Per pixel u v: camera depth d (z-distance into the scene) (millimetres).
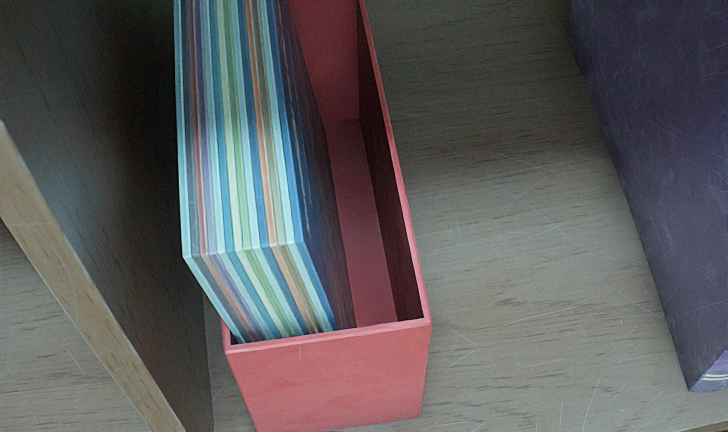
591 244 517
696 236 437
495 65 584
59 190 223
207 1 363
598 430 461
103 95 293
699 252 436
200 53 348
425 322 360
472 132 556
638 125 494
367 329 358
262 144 326
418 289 368
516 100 569
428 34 597
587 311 495
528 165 544
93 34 286
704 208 423
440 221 524
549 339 487
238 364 365
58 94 232
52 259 233
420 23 602
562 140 554
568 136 555
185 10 360
